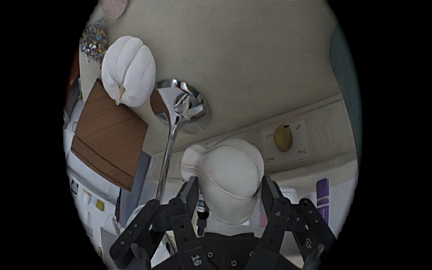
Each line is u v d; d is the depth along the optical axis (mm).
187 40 130
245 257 51
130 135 239
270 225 61
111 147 199
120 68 105
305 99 154
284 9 84
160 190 164
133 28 118
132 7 97
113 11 92
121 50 103
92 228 759
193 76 168
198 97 183
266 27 103
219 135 264
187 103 186
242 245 59
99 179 1012
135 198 541
